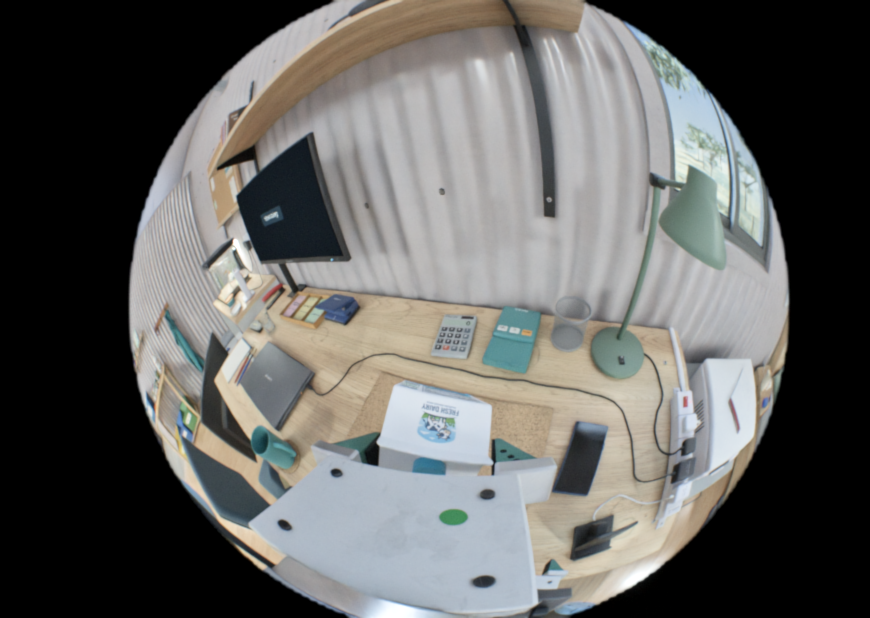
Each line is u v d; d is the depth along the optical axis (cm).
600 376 45.8
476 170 46.4
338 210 63.0
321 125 43.8
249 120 23.6
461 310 68.0
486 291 68.9
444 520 5.7
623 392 41.3
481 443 12.6
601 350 48.2
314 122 42.2
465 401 14.4
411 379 53.6
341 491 6.6
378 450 13.3
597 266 50.6
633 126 25.0
